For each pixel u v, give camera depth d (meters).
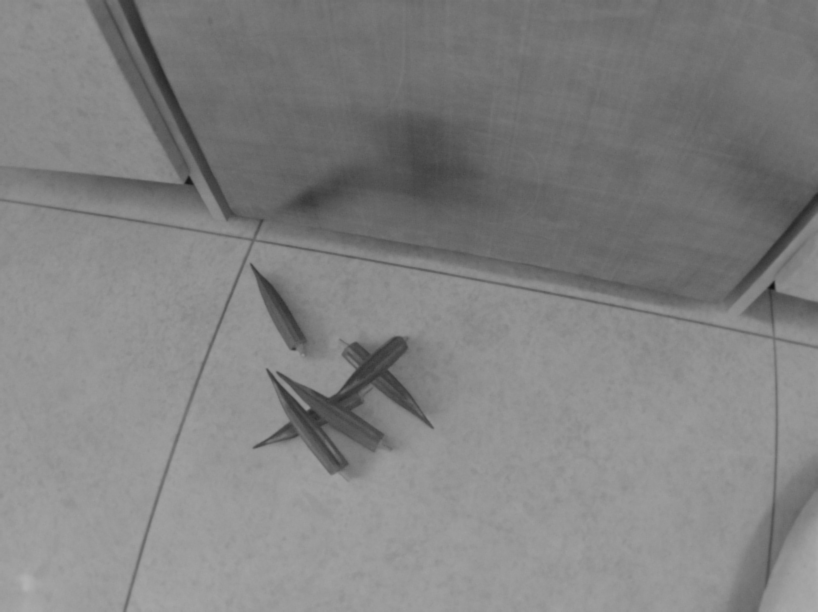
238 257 0.581
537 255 0.483
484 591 0.414
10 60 0.382
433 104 0.353
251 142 0.434
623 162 0.352
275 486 0.466
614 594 0.401
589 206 0.404
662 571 0.405
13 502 0.459
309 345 0.528
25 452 0.485
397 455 0.474
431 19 0.291
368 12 0.296
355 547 0.438
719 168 0.326
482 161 0.392
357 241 0.581
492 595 0.411
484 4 0.273
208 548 0.440
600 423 0.475
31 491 0.465
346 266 0.567
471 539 0.436
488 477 0.460
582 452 0.464
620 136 0.332
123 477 0.473
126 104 0.416
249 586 0.424
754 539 0.405
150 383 0.517
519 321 0.527
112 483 0.470
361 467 0.471
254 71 0.359
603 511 0.437
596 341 0.513
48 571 0.426
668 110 0.300
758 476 0.433
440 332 0.527
